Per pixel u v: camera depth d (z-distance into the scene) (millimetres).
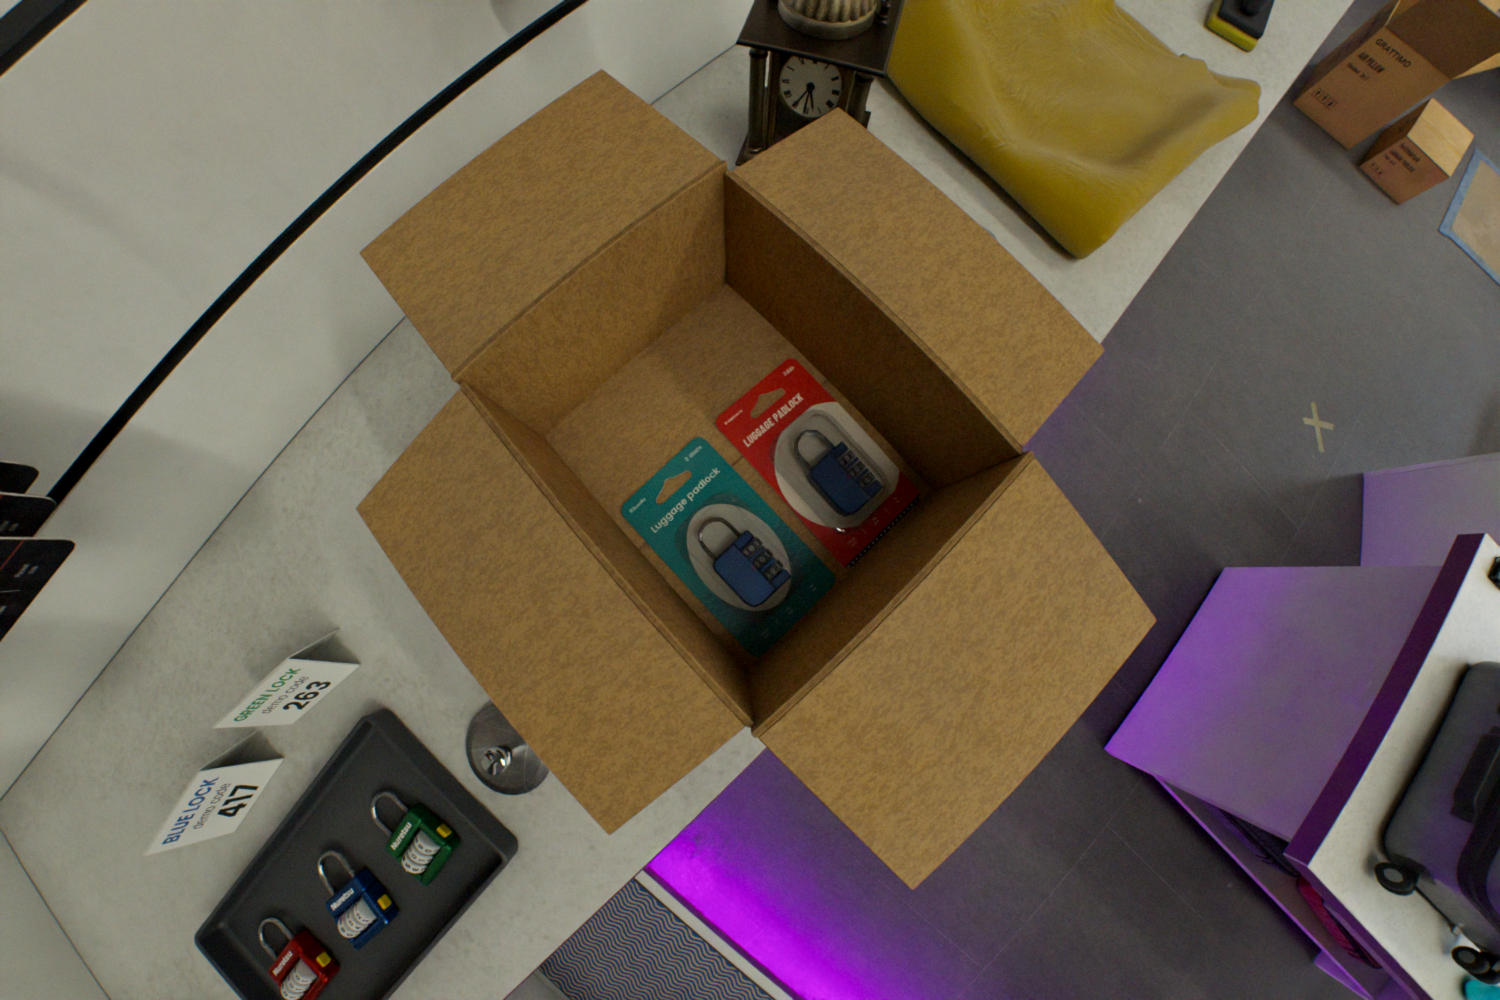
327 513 312
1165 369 1267
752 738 293
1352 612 800
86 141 141
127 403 219
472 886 277
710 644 253
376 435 319
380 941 271
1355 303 1303
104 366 193
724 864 1109
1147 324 1285
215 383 246
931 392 227
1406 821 556
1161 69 348
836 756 185
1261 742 796
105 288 175
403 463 208
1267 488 1220
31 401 176
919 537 237
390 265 213
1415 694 609
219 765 263
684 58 339
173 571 301
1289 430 1243
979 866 1100
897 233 218
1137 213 341
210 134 169
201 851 281
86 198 151
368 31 186
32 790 285
